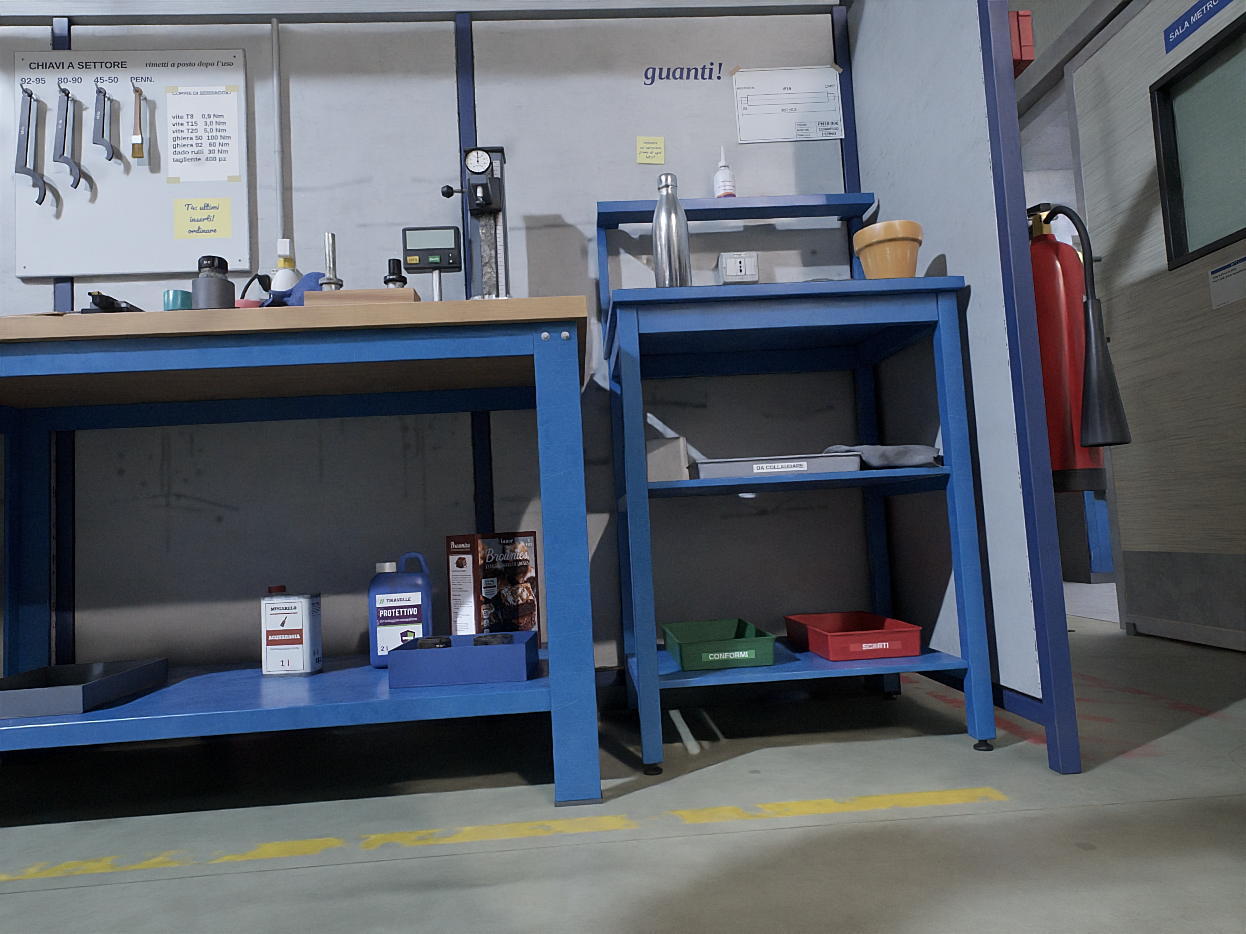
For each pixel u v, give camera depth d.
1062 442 1.568
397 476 2.135
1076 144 3.118
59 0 2.183
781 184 2.259
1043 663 1.490
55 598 2.067
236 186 2.155
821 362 2.174
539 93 2.242
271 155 2.186
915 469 1.667
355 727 2.143
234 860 1.273
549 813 1.399
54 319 1.431
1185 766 1.469
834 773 1.531
